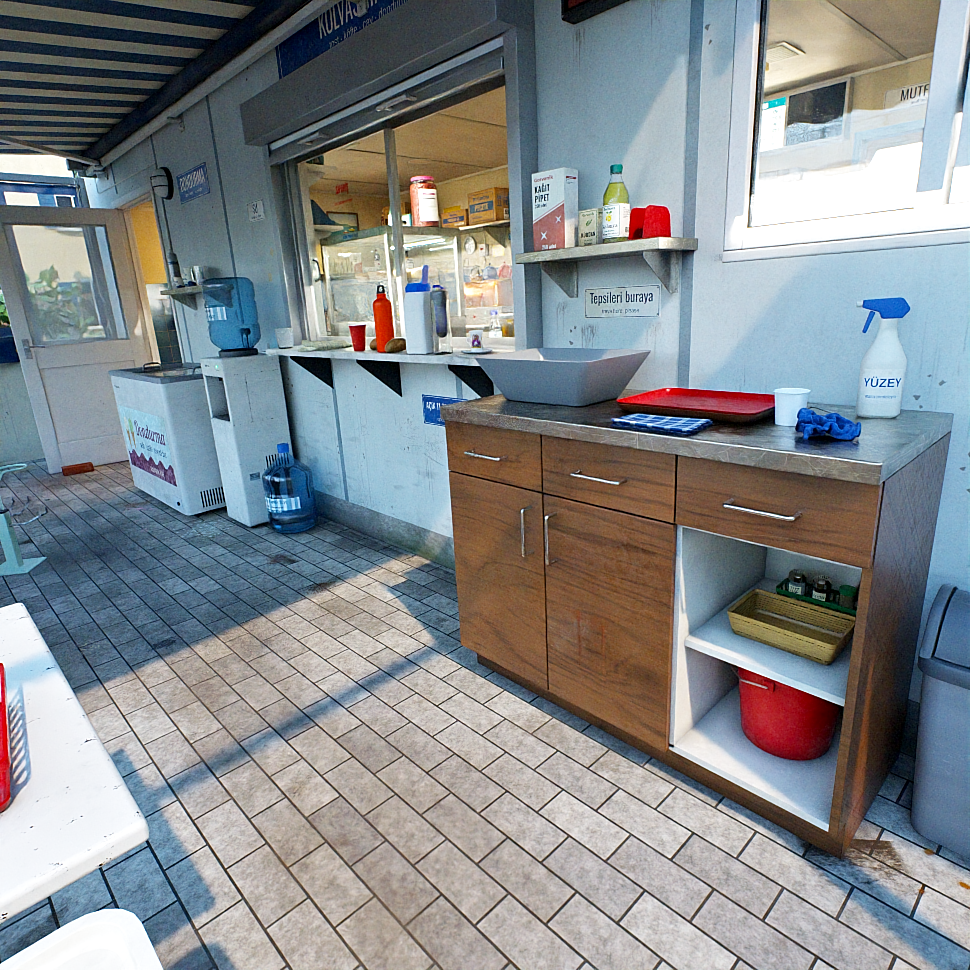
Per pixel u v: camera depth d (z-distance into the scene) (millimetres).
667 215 1697
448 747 1750
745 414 1354
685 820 1467
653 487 1384
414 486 2965
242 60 3011
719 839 1411
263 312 3664
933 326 1377
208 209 3872
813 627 1482
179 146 3961
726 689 1713
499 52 1948
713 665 1624
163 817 1563
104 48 2990
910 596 1378
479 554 1887
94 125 4298
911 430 1236
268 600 2696
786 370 1622
